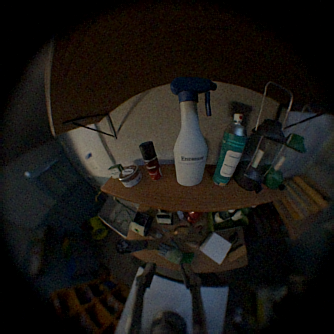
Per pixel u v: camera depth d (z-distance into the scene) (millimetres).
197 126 108
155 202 175
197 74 58
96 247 544
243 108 91
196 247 278
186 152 132
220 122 153
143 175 273
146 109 165
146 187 221
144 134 233
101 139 243
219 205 138
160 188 211
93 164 455
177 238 354
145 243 316
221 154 138
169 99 137
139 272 157
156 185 222
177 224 445
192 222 398
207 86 51
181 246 314
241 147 91
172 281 123
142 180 250
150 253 283
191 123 103
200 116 160
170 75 66
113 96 82
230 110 114
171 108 158
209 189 180
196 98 69
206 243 256
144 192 206
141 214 505
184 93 64
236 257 137
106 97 71
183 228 388
